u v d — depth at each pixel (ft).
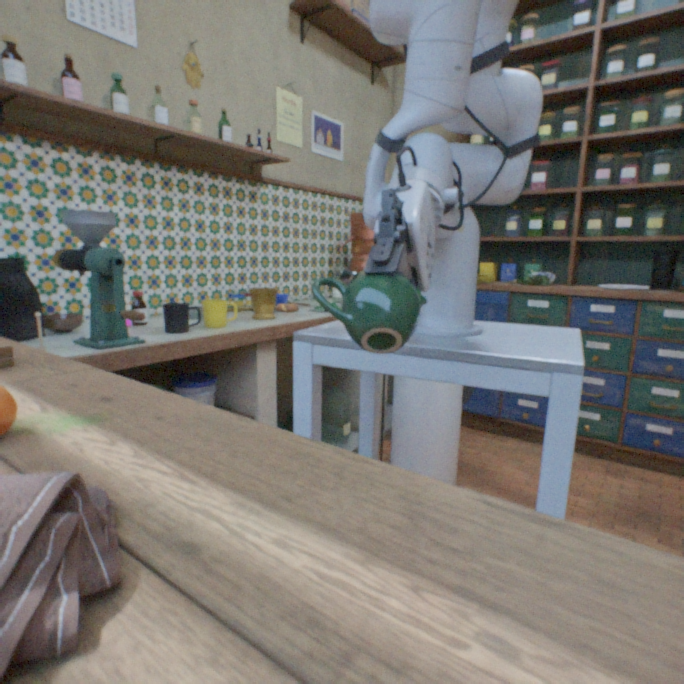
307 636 0.640
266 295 5.905
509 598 0.720
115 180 5.510
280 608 0.690
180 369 6.544
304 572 0.771
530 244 9.093
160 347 4.303
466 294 2.456
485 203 2.505
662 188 7.431
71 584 0.643
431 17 1.770
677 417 7.048
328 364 2.423
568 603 0.712
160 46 5.803
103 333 4.135
